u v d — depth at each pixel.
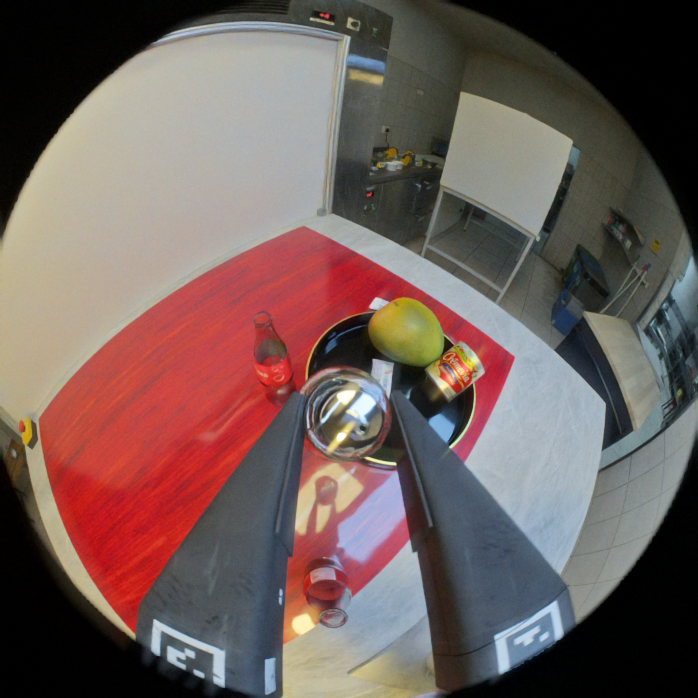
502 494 0.373
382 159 1.811
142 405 0.409
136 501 0.289
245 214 0.692
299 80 0.430
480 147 1.235
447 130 2.650
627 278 1.249
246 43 0.212
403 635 0.197
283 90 0.434
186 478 0.346
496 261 2.618
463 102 1.028
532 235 1.403
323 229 0.857
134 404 0.406
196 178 0.482
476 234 3.012
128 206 0.374
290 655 0.156
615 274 1.626
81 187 0.217
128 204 0.370
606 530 0.442
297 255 0.741
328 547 0.314
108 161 0.240
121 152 0.255
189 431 0.400
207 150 0.444
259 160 0.587
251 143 0.523
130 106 0.170
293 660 0.147
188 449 0.379
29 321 0.221
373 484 0.386
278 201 0.754
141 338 0.507
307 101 0.516
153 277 0.563
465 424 0.431
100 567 0.144
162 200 0.447
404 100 1.721
